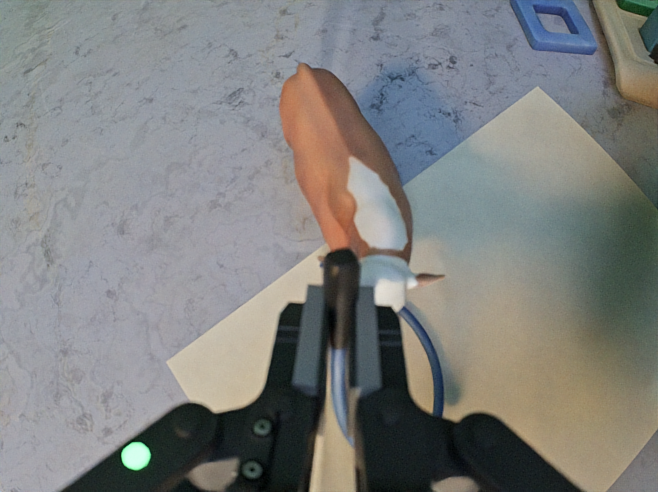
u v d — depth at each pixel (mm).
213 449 68
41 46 291
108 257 218
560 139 234
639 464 165
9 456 177
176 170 235
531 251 210
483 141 234
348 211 145
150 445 64
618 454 168
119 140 246
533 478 59
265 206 225
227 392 190
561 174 225
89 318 205
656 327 190
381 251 133
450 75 253
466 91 248
